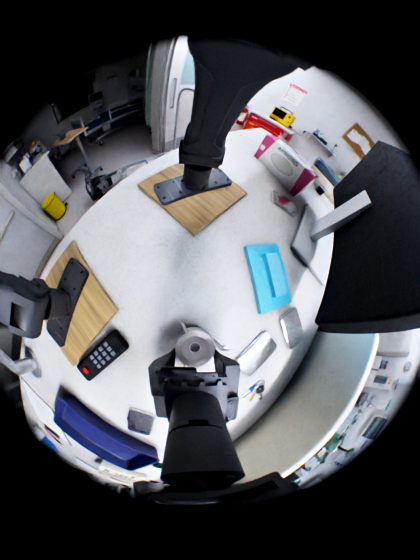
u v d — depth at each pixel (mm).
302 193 421
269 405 235
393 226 62
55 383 122
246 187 346
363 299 106
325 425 73
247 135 460
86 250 226
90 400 150
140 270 246
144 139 1624
